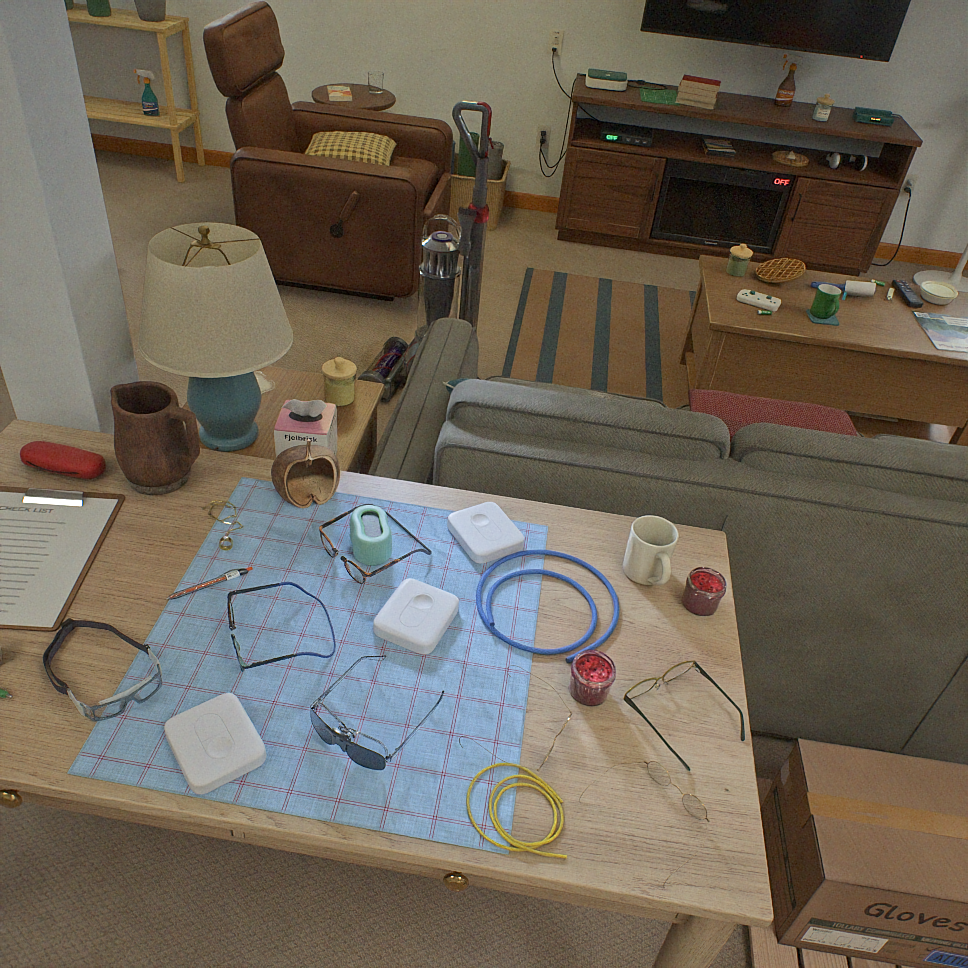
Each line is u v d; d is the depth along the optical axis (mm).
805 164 4093
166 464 1481
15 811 1819
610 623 1381
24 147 1356
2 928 1637
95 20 4153
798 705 1946
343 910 1718
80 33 4519
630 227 4295
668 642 1360
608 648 1339
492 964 1663
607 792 1143
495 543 1468
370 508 1468
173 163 4826
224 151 4806
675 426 1649
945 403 2972
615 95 4012
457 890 1107
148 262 1605
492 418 1680
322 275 3615
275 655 1271
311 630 1314
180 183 4606
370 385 2136
